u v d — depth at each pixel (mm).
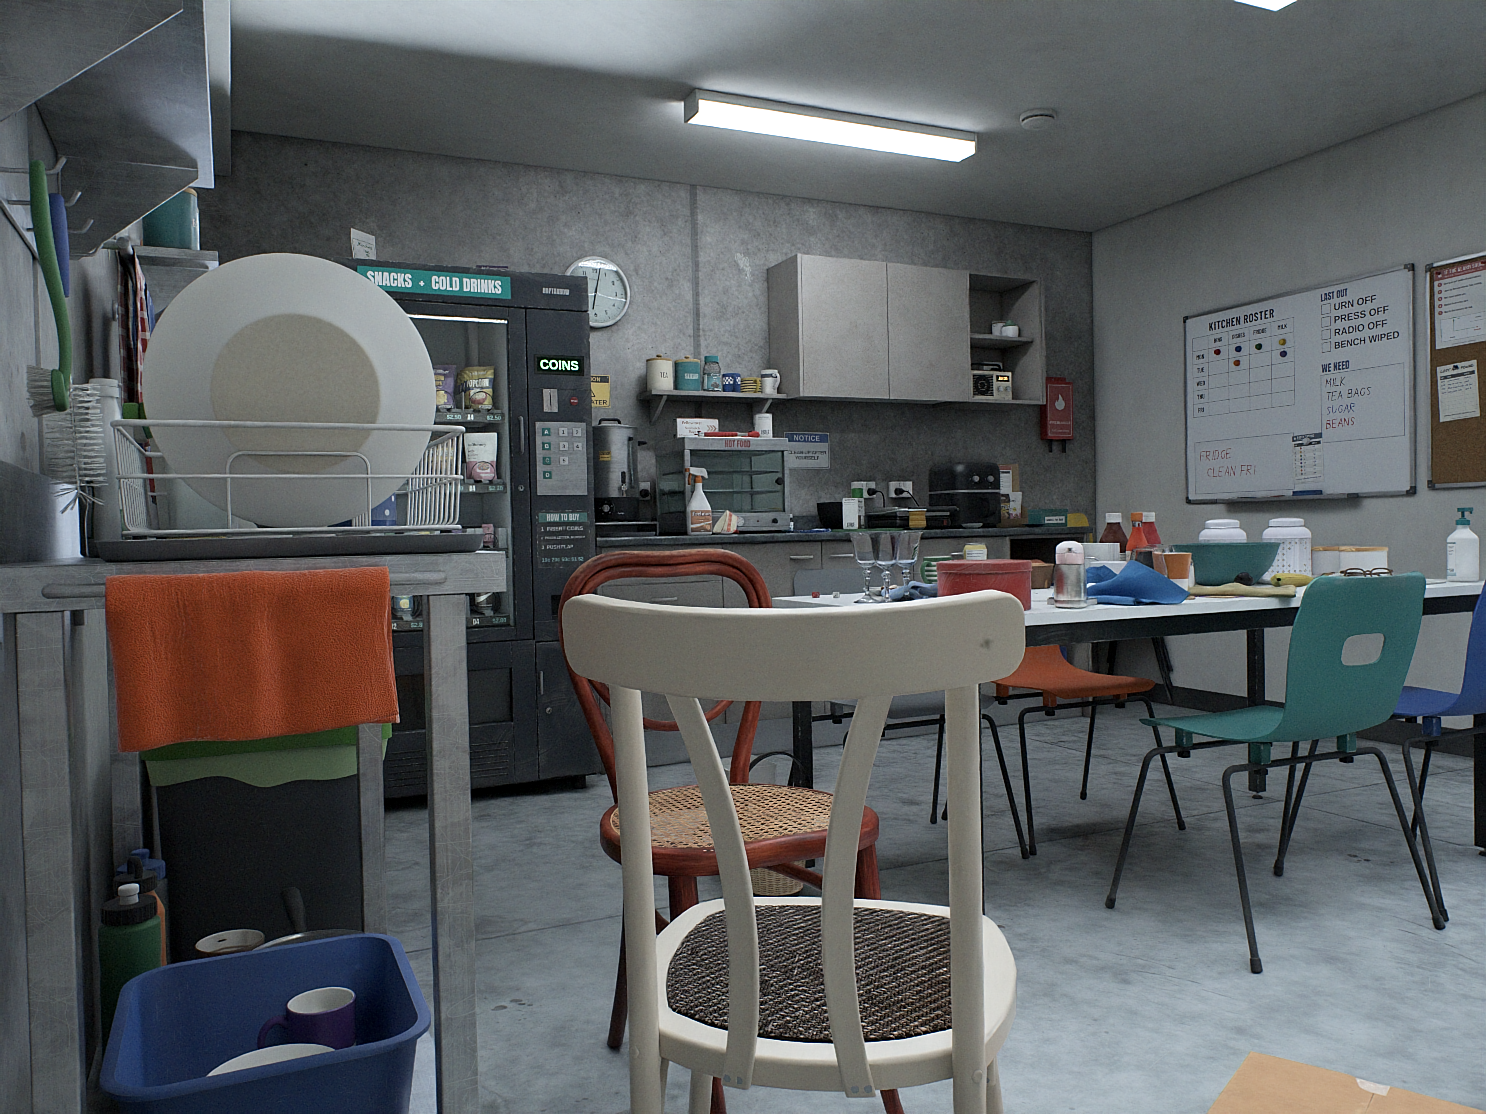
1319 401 4693
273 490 1085
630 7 3260
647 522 4532
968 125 4283
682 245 4930
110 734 1655
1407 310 4333
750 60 3647
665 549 4293
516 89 3842
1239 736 2448
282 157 4239
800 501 5191
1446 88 4017
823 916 973
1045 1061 1887
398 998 1339
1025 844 3029
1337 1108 1276
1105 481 5871
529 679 3849
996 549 4956
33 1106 976
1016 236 5702
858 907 1377
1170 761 4218
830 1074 1013
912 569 4770
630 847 1053
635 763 1040
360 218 4360
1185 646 5409
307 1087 1132
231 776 1846
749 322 5072
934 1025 1070
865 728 932
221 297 1046
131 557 990
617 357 4808
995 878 2869
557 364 3878
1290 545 3233
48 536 1317
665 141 4385
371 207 4377
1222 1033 1976
